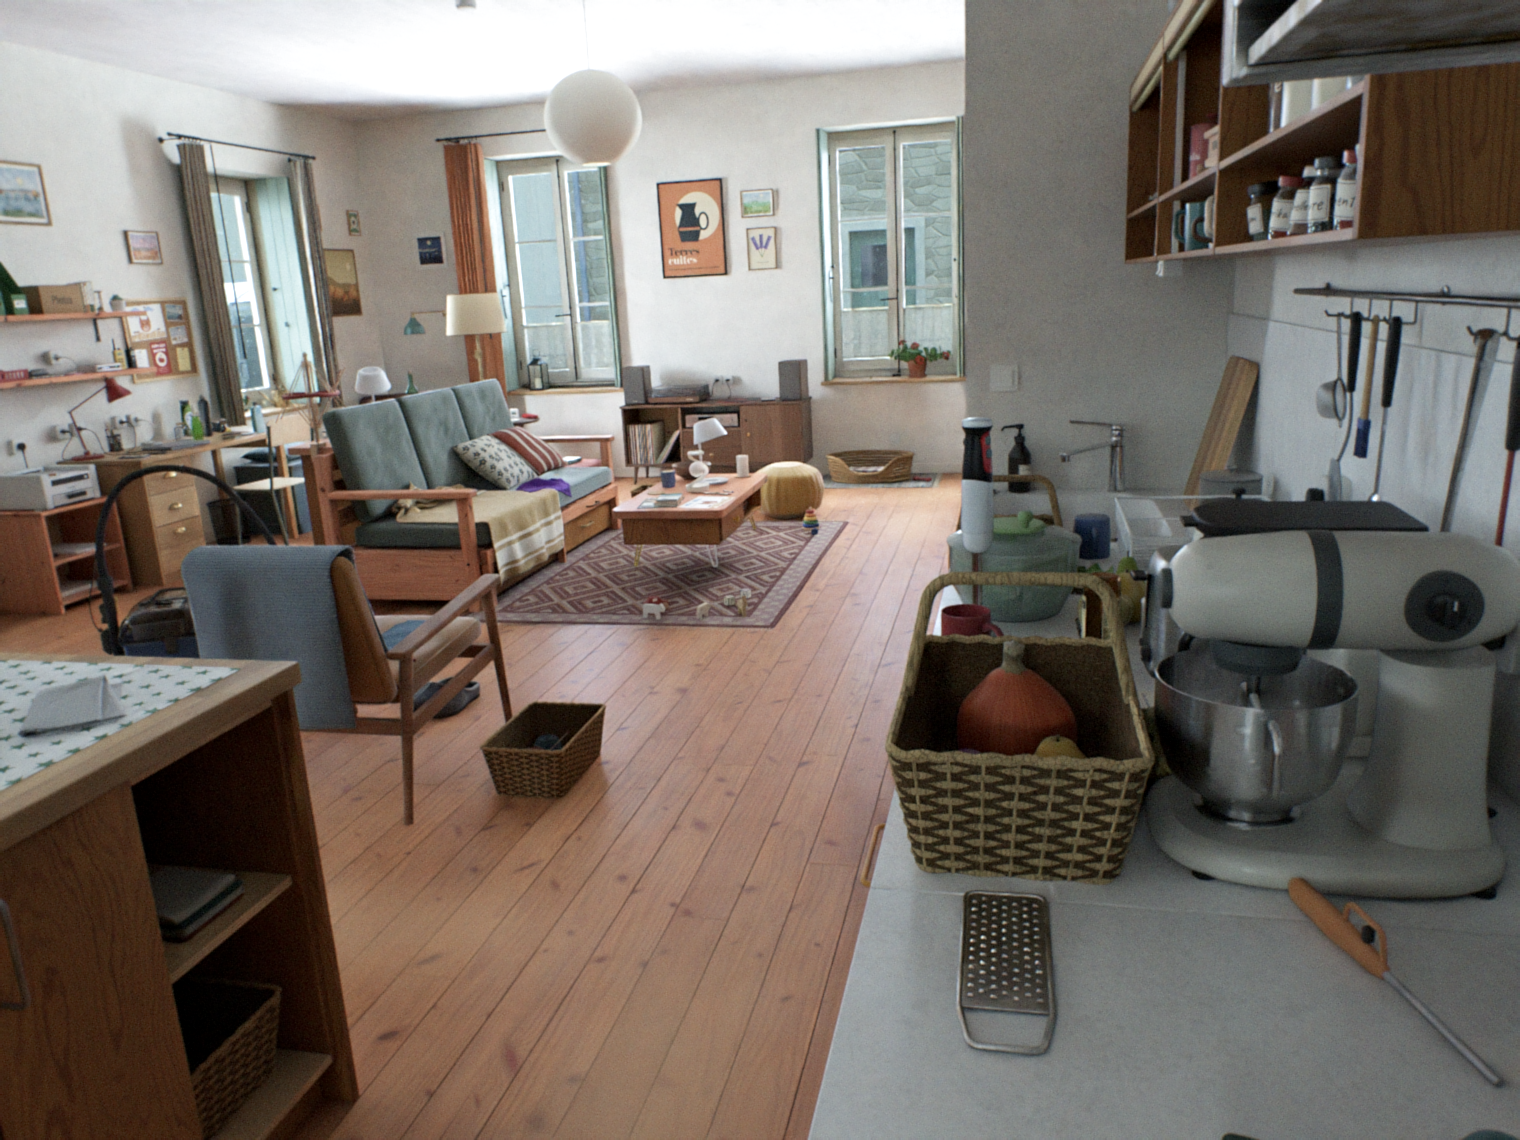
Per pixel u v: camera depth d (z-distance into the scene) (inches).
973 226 124.40
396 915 110.00
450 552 215.29
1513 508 50.57
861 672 171.77
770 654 182.54
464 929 106.90
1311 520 54.54
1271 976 39.02
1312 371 85.61
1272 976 39.01
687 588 225.29
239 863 79.94
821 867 114.79
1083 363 125.38
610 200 348.26
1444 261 60.40
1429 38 18.07
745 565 241.57
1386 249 70.03
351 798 136.96
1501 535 46.15
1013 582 49.63
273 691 73.48
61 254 252.13
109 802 61.26
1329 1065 34.56
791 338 346.12
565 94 217.35
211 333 293.13
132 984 62.95
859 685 166.25
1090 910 43.64
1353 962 39.55
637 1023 91.72
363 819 131.16
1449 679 43.04
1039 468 129.41
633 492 295.79
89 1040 60.05
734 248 343.17
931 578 223.78
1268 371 100.83
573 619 207.76
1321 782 44.49
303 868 79.20
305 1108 82.75
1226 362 121.48
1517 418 44.75
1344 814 47.20
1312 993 37.99
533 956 101.89
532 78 307.23
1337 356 71.48
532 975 99.02
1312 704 48.87
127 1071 62.63
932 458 345.44
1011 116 120.69
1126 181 119.70
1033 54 118.67
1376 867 43.21
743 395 354.20
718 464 344.78
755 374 351.60
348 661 126.20
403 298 372.60
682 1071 85.78
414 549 219.68
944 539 256.74
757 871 114.68
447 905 111.34
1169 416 124.70
